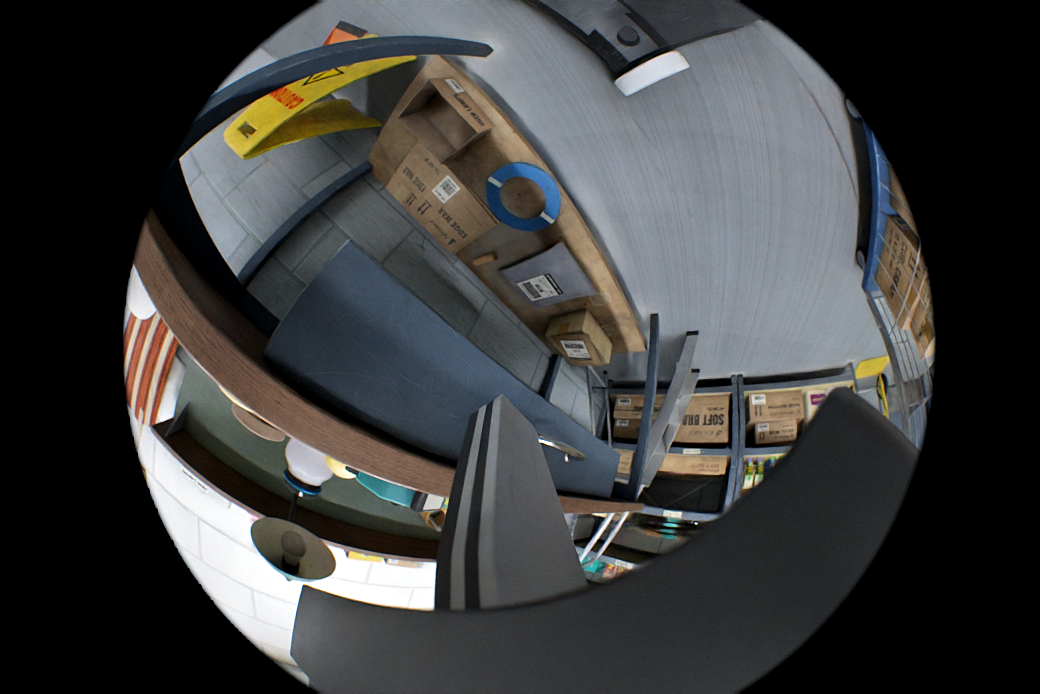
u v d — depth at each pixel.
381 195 0.682
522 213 0.665
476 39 0.278
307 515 0.364
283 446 0.391
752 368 1.090
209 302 0.074
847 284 0.354
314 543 0.257
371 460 0.136
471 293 0.998
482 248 0.844
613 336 1.045
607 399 1.589
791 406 0.850
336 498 0.478
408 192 0.662
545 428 0.319
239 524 0.183
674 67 0.183
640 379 1.688
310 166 0.439
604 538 1.494
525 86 0.426
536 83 0.412
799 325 0.682
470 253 0.885
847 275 0.333
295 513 0.328
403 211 0.757
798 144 0.190
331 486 0.478
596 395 1.812
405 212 0.764
